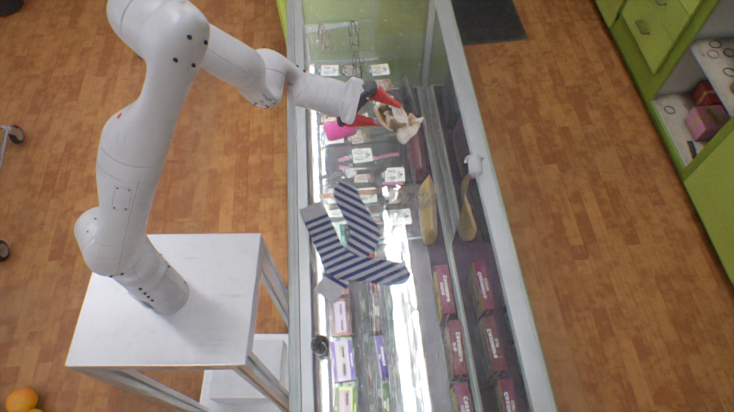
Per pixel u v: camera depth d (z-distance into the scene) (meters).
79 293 2.167
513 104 2.665
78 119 2.667
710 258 2.198
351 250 1.197
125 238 0.803
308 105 0.978
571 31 2.941
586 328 2.051
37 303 2.148
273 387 1.299
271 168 2.483
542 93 2.701
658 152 2.491
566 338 2.032
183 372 1.991
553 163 2.468
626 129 2.567
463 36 2.918
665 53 2.331
